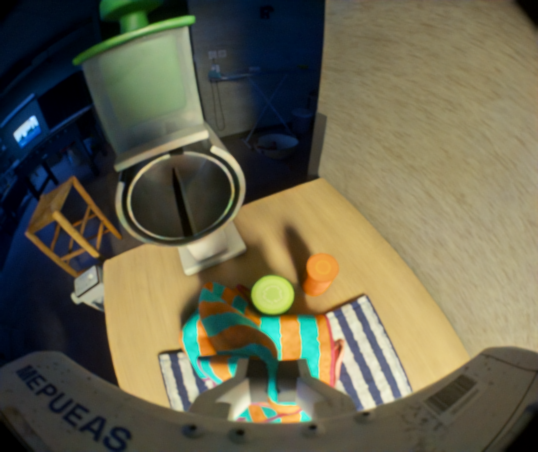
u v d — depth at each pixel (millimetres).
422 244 207
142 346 172
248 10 1137
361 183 284
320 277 184
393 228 252
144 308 205
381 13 102
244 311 174
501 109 56
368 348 168
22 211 1700
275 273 241
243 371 66
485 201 107
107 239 1325
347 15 139
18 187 1564
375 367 151
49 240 1293
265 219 299
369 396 129
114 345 165
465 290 145
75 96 1831
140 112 79
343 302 212
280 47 1603
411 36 96
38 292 883
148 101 78
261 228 288
